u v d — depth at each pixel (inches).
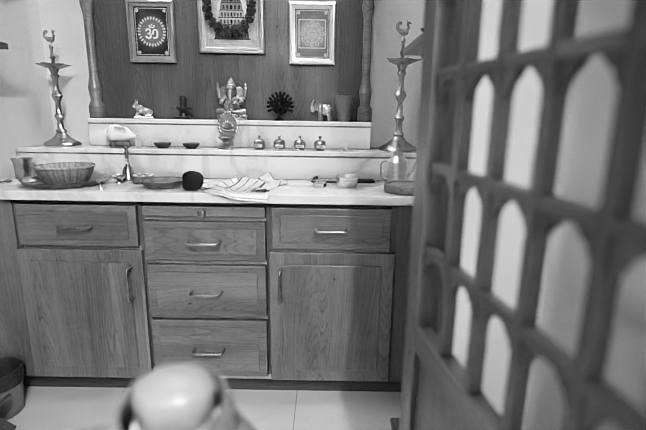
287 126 71.17
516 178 30.23
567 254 29.11
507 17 19.10
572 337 28.38
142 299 59.62
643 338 22.08
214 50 72.33
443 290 26.29
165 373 18.91
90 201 57.28
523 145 29.72
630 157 13.12
